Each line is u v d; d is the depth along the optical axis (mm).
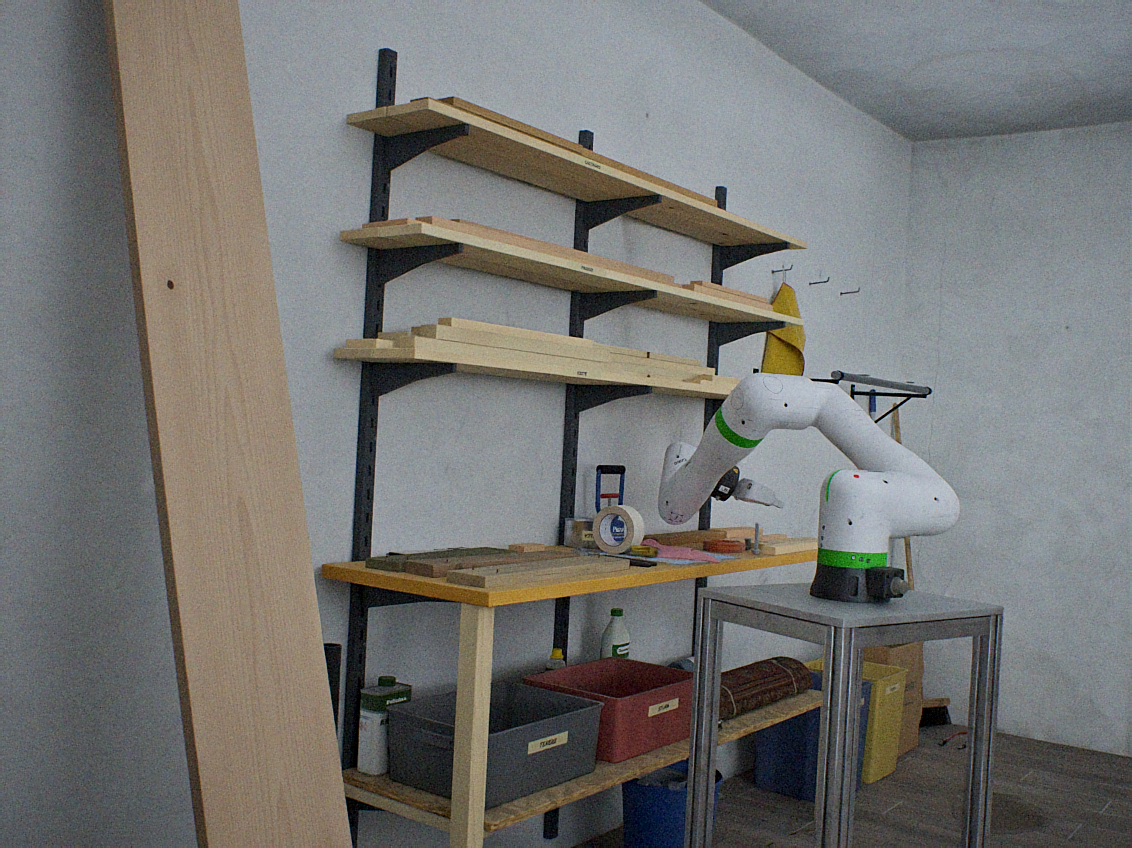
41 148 1817
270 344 1825
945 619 2109
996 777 3914
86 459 1903
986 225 4655
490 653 2074
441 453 2601
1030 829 3377
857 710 2476
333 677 2054
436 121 2244
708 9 3464
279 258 2206
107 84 1904
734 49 3607
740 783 3719
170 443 1631
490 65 2680
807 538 3341
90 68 1878
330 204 2308
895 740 3918
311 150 2262
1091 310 4397
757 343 3807
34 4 1795
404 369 2328
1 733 1801
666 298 2982
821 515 2216
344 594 2381
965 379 4690
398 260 2350
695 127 3435
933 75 3925
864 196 4476
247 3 2122
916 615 2046
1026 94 4083
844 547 2166
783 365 3820
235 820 1562
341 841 1694
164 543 1602
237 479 1709
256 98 2149
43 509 1846
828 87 4141
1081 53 3623
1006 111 4299
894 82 4028
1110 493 4332
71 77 1852
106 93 1903
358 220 2370
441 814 2161
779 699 3219
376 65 2392
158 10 1807
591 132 2970
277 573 1725
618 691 2942
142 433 1987
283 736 1660
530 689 2563
